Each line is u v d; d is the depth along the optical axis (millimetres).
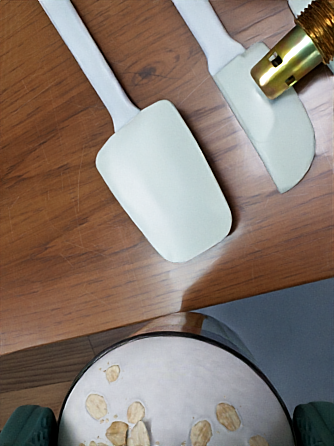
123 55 254
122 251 286
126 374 121
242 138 237
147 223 257
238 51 219
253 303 452
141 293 288
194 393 114
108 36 255
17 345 348
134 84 255
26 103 289
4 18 280
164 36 241
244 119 223
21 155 301
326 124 219
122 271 290
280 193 230
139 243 279
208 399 113
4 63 289
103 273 296
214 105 239
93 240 293
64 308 318
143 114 240
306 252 238
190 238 250
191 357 121
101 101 266
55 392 1390
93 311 308
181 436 109
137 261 283
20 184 307
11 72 288
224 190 248
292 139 217
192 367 118
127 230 281
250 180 241
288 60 192
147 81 251
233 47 220
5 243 327
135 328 1203
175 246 254
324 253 234
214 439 110
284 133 217
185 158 239
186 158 238
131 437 110
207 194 238
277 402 122
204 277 266
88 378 129
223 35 220
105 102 256
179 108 247
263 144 222
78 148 281
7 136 302
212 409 112
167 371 118
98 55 251
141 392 116
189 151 236
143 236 277
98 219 288
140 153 249
